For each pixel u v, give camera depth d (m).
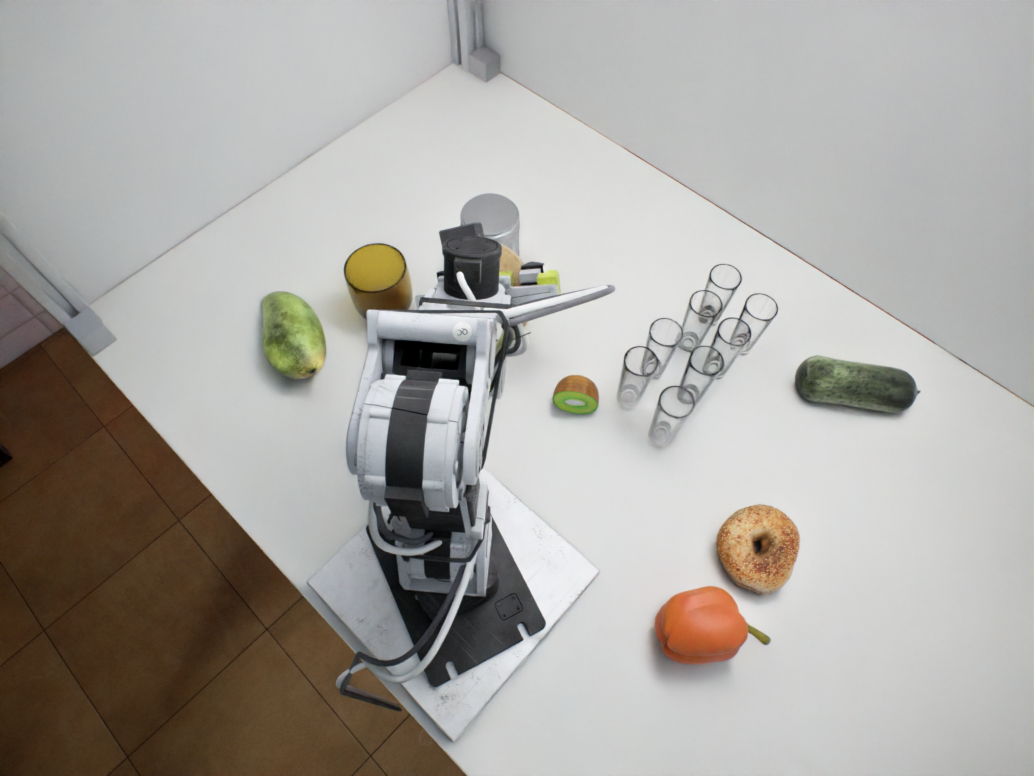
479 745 0.645
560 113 1.077
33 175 0.735
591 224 0.965
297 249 0.938
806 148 0.818
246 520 0.750
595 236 0.954
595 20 0.914
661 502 0.765
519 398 0.828
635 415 0.818
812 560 0.735
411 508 0.402
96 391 1.673
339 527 0.748
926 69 0.663
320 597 0.695
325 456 0.788
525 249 0.941
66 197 0.778
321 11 0.884
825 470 0.786
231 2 0.785
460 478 0.438
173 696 1.340
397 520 0.546
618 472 0.782
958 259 0.773
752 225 0.962
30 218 0.761
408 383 0.412
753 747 0.646
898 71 0.683
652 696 0.668
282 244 0.942
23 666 1.362
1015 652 0.689
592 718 0.657
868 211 0.815
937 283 0.813
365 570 0.708
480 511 0.551
